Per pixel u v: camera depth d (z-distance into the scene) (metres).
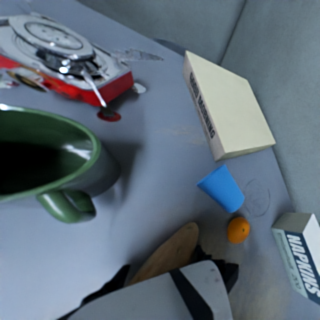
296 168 0.414
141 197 0.170
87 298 0.090
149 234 0.162
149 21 0.536
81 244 0.126
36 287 0.104
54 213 0.087
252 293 0.223
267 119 0.505
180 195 0.204
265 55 0.491
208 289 0.082
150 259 0.134
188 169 0.229
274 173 0.428
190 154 0.243
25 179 0.116
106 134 0.170
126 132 0.187
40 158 0.126
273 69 0.463
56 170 0.129
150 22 0.540
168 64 0.291
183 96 0.286
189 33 0.617
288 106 0.422
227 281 0.111
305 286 0.258
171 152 0.220
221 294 0.080
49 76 0.126
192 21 0.579
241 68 0.626
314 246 0.254
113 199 0.152
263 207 0.327
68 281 0.114
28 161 0.121
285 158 0.447
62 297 0.110
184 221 0.194
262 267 0.257
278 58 0.442
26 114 0.091
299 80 0.385
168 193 0.194
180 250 0.146
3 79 0.127
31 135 0.107
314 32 0.341
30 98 0.139
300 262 0.259
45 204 0.085
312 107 0.359
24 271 0.103
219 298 0.076
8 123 0.092
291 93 0.410
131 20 0.518
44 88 0.134
